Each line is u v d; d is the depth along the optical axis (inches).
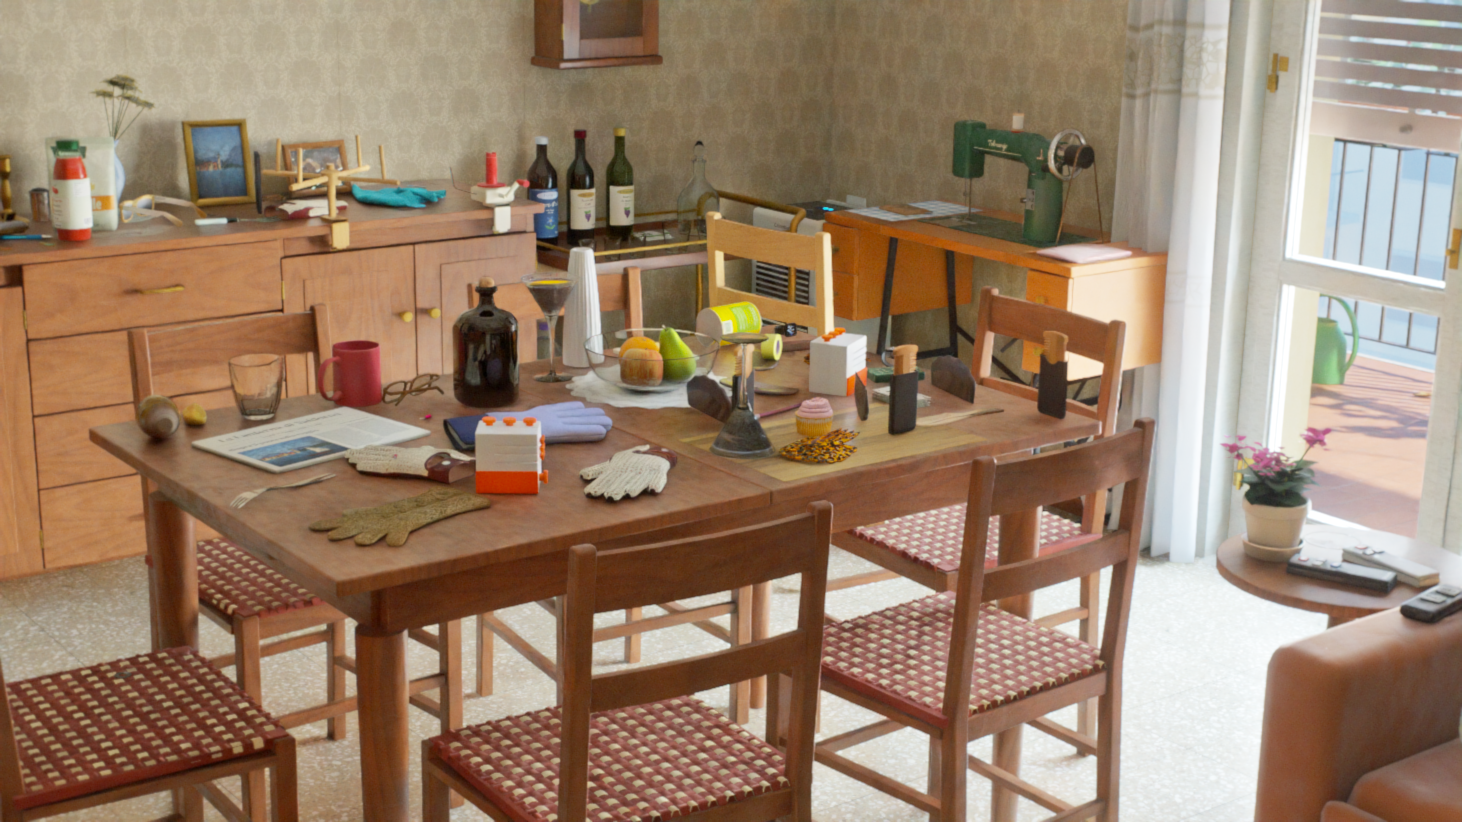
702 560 100.48
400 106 203.38
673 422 132.45
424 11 202.69
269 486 117.64
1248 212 193.56
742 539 101.58
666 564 99.45
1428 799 108.11
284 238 179.73
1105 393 148.69
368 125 201.73
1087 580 151.78
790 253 183.30
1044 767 154.08
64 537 172.85
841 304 212.66
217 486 117.48
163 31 187.39
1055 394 134.59
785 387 140.88
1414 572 129.77
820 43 233.54
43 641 175.35
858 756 155.36
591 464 122.96
